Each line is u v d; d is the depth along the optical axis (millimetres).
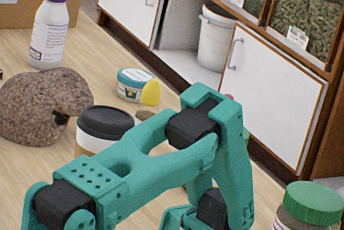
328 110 2886
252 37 3144
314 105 2878
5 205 969
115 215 623
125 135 685
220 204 783
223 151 715
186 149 673
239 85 3219
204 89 718
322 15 2879
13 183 1015
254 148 3255
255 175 1169
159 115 708
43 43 1314
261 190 1134
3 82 1262
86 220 603
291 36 2997
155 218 1015
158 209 1035
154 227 996
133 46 3978
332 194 976
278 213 974
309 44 2939
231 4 3277
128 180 642
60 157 1097
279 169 3136
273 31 3075
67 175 630
